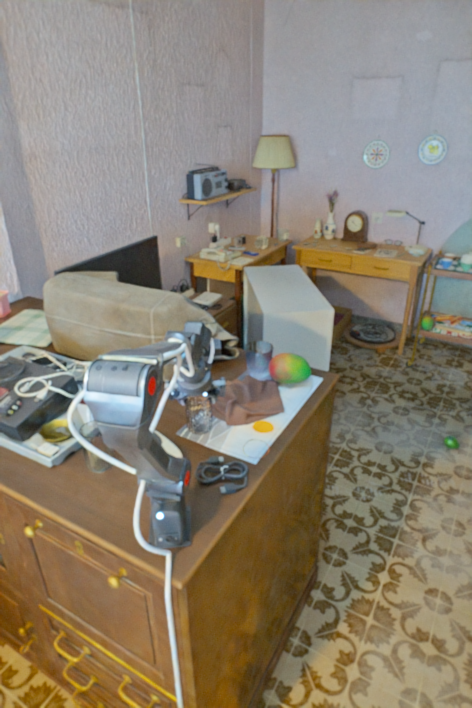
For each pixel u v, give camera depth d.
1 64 1.846
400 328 3.817
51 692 1.472
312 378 1.384
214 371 1.428
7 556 1.195
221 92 3.151
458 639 1.609
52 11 1.981
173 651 0.839
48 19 1.974
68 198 2.265
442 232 3.381
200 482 0.989
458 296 3.503
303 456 1.282
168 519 0.820
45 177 2.130
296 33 3.337
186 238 3.177
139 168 2.639
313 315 2.280
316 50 3.316
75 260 2.388
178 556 0.834
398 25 3.019
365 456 2.465
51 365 1.375
